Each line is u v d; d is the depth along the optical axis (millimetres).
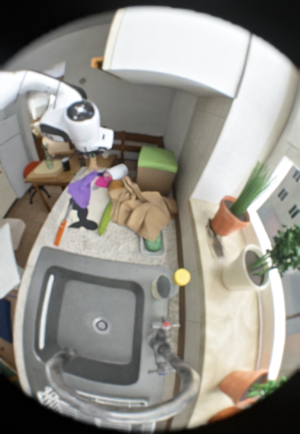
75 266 367
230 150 281
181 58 111
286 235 122
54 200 1630
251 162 292
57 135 218
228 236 359
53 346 231
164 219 472
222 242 341
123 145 1519
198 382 51
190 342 227
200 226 365
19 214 1344
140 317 345
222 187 391
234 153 285
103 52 455
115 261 405
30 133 1222
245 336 166
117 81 836
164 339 224
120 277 377
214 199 440
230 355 138
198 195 432
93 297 451
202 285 265
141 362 211
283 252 126
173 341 268
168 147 1053
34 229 1281
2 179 989
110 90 927
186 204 479
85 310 408
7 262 281
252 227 340
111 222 501
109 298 464
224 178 361
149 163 480
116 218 501
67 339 299
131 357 309
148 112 1181
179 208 560
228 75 118
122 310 442
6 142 799
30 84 79
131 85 892
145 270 405
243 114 187
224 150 285
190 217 412
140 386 145
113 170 597
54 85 133
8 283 238
